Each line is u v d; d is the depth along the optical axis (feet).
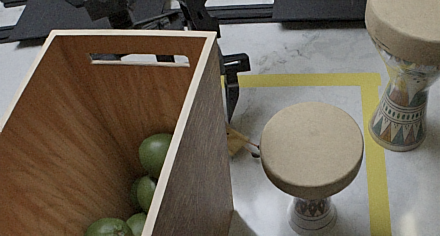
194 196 1.458
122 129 1.852
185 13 2.103
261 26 2.951
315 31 2.906
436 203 2.288
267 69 2.761
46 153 1.479
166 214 1.182
